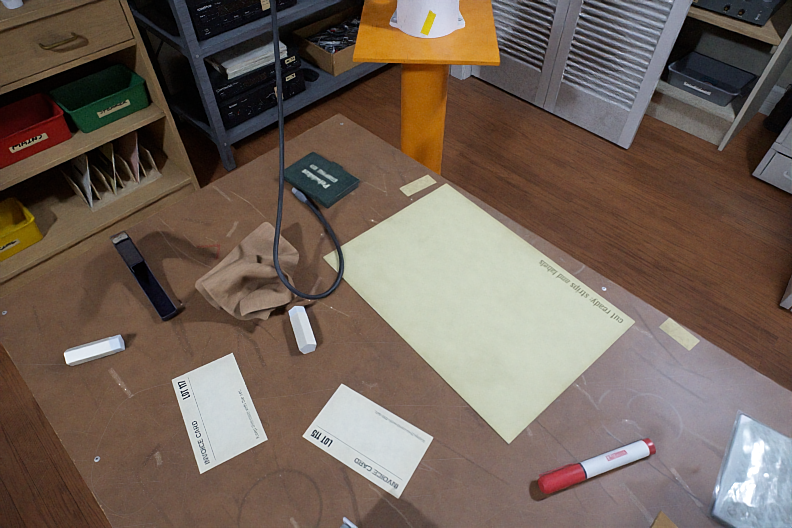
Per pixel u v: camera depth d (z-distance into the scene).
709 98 2.246
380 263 0.738
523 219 2.008
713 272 1.839
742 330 1.682
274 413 0.594
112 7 1.486
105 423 0.586
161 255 0.749
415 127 1.442
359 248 0.756
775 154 2.046
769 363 1.604
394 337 0.661
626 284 1.803
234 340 0.657
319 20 2.524
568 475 0.534
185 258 0.746
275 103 2.217
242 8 1.860
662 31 1.900
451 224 0.789
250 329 0.668
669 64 2.458
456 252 0.752
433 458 0.562
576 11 2.088
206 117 2.183
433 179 0.859
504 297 0.700
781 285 1.803
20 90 1.859
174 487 0.542
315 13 2.635
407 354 0.645
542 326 0.670
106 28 1.505
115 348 0.633
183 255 0.749
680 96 2.281
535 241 0.770
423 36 1.231
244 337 0.660
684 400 0.607
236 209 0.811
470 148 2.294
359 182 0.839
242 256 0.717
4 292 1.738
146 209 1.963
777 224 1.995
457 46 1.209
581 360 0.638
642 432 0.582
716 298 1.765
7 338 0.658
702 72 2.394
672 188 2.127
